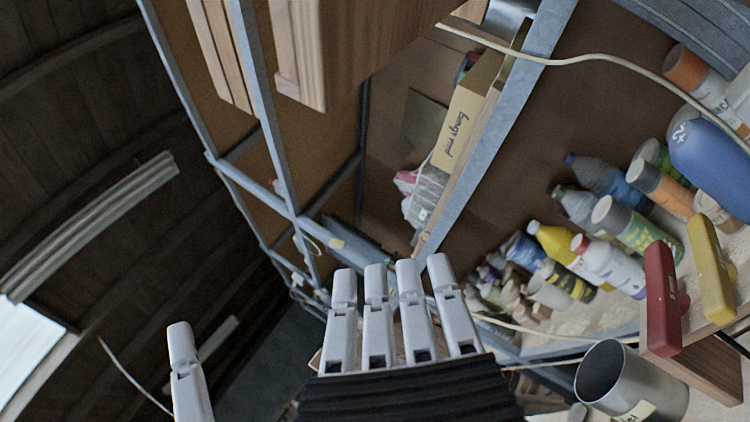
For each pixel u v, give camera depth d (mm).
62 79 1053
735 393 123
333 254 1511
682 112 428
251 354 5309
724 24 129
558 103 658
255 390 4937
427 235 773
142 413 2777
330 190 1165
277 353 5479
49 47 915
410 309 151
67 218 1376
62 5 872
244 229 3291
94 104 1288
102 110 1351
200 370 124
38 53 877
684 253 405
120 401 2334
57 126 1130
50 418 1459
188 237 2581
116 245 1822
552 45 240
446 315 142
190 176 2288
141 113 1612
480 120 435
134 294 2159
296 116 770
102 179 1416
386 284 175
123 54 1311
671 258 162
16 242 1026
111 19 1142
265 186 1625
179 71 817
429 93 875
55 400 1509
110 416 2221
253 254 3959
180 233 2311
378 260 1222
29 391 1195
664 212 522
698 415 161
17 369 1175
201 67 891
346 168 1235
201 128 1022
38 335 1339
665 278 149
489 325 1009
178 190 2226
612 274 458
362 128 1180
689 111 405
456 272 1599
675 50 321
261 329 5593
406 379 99
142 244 2069
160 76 1613
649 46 437
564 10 211
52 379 1470
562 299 745
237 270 3733
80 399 1769
